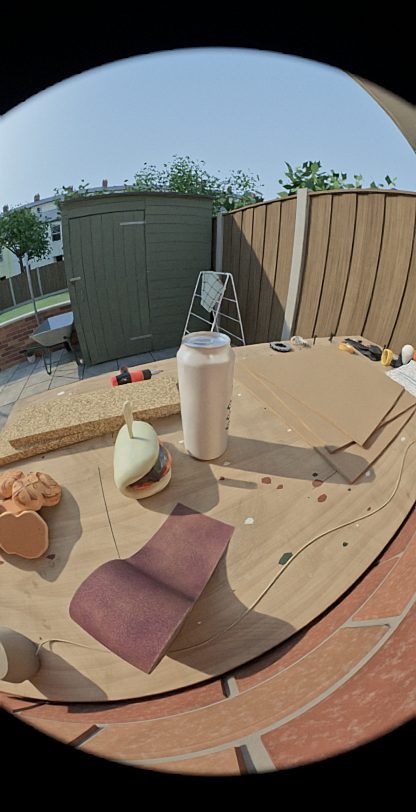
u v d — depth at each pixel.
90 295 1.941
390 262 0.746
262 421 0.380
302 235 1.152
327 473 0.288
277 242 1.410
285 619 0.139
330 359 0.580
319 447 0.321
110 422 0.328
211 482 0.278
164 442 0.333
